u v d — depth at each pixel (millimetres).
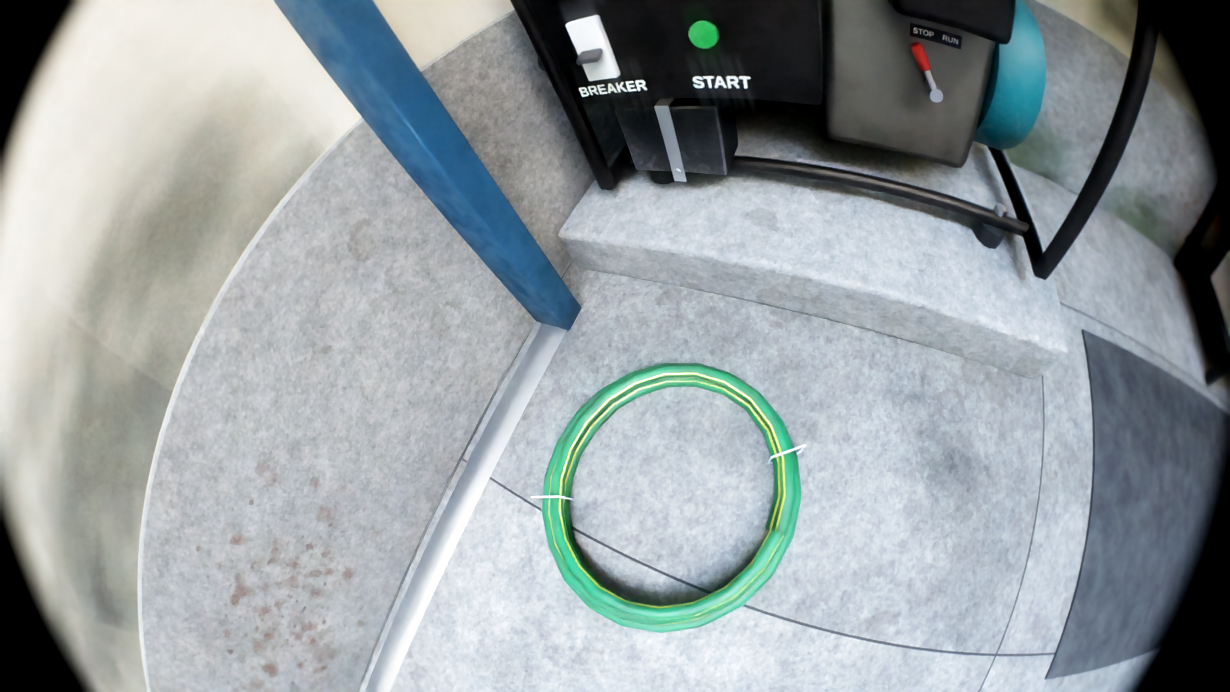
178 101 113
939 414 357
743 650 310
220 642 165
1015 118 203
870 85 317
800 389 452
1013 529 231
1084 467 191
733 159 500
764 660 294
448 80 370
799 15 211
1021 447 274
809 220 461
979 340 325
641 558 411
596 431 520
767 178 526
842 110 373
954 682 163
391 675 382
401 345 431
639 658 340
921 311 357
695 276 545
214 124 160
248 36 145
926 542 290
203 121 148
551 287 554
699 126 421
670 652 335
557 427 543
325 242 310
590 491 478
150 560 113
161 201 136
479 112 430
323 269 315
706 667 311
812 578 329
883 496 344
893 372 411
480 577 454
